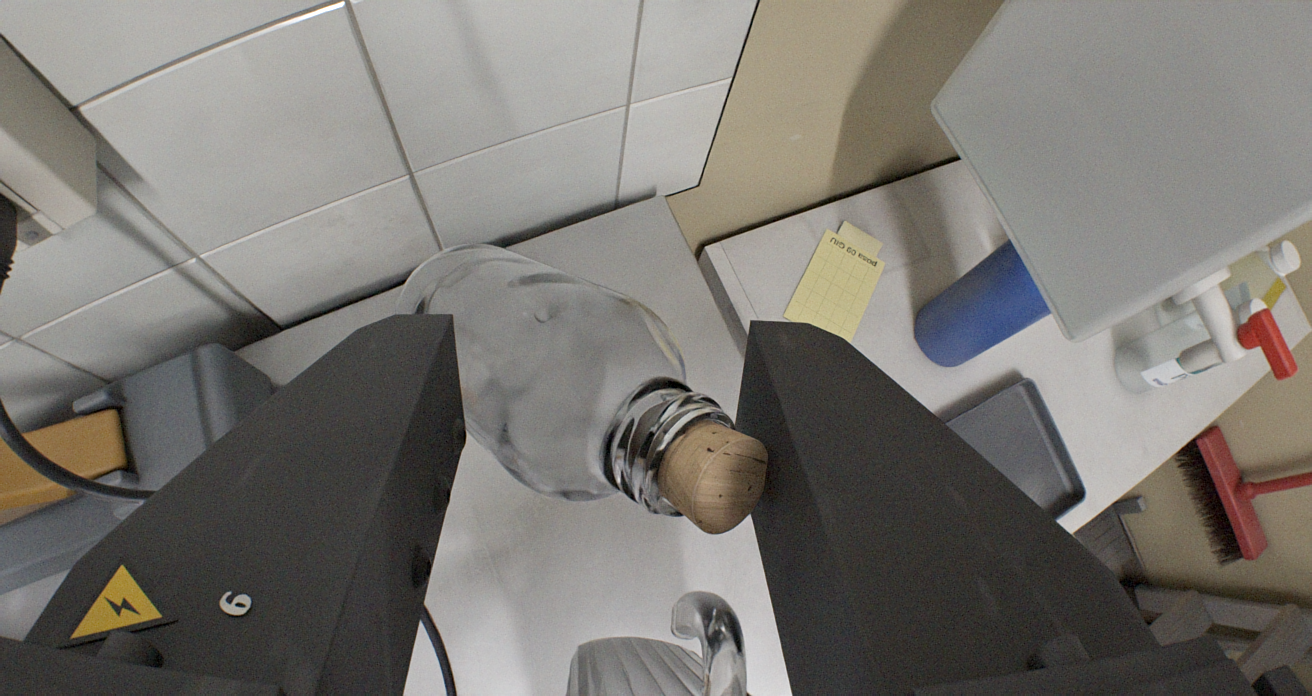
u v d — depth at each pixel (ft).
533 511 1.449
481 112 1.235
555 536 1.437
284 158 1.093
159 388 1.146
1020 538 0.228
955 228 2.435
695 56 1.347
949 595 0.205
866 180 2.472
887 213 2.419
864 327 2.256
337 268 1.511
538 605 1.384
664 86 1.407
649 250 1.682
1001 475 0.260
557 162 1.520
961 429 2.158
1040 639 0.188
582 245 1.667
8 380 1.207
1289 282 2.709
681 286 1.659
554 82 1.246
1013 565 0.217
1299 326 2.541
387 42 0.967
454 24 0.997
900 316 2.285
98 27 0.674
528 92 1.241
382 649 0.223
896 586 0.209
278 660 0.169
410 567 0.267
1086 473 2.167
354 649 0.195
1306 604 2.931
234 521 0.214
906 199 2.450
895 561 0.219
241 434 0.256
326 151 1.132
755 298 2.247
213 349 1.195
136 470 1.090
